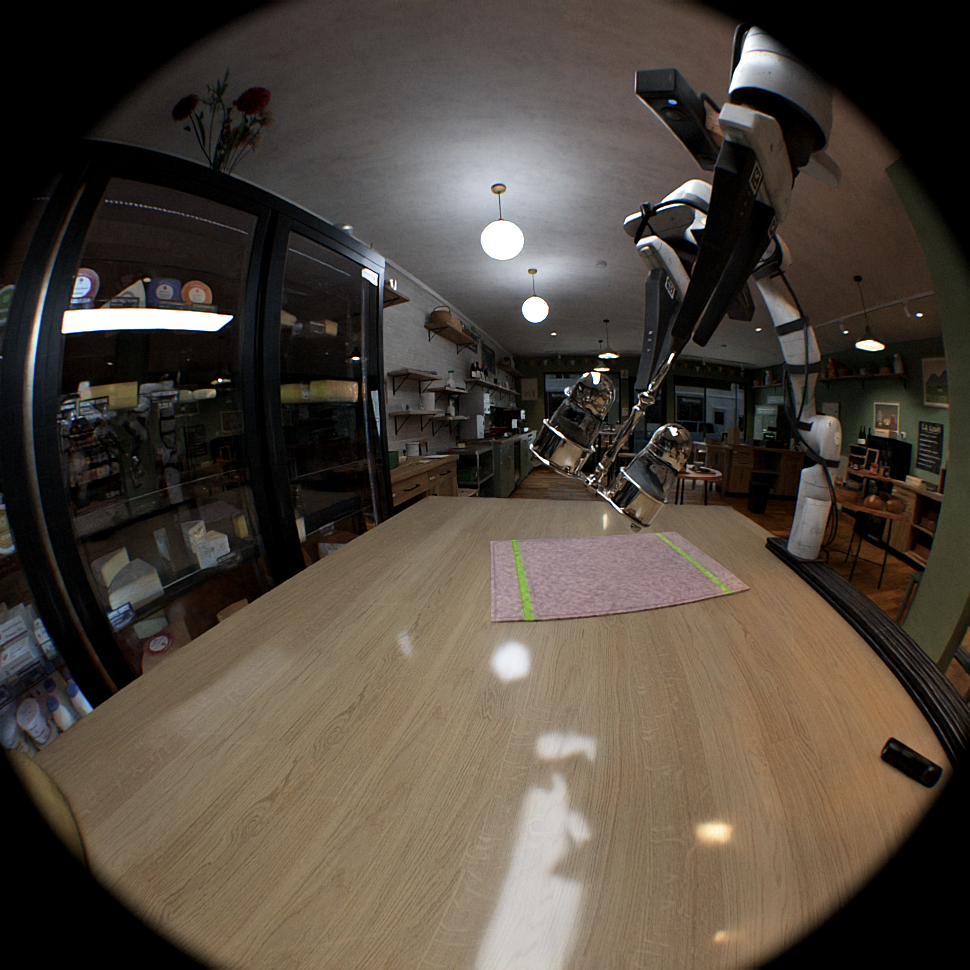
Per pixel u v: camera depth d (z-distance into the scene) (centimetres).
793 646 28.6
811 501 43.6
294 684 32.0
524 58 31.3
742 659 30.4
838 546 203.0
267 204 48.0
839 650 22.8
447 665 38.3
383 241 188.5
